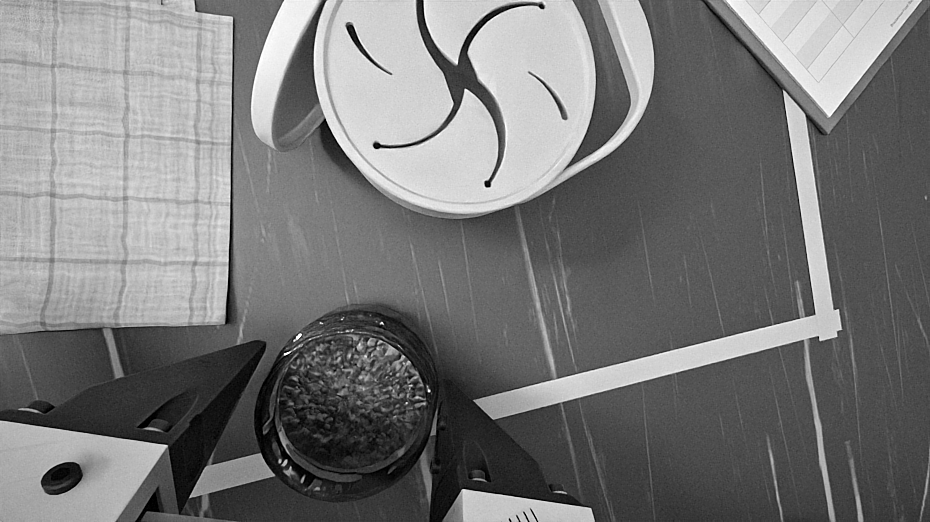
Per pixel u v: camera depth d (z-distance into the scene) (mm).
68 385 175
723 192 226
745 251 228
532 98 121
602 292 215
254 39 186
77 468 81
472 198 118
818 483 238
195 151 180
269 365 188
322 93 110
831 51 231
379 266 196
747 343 229
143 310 173
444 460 132
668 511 222
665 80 219
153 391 110
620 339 217
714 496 227
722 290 226
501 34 120
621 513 218
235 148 185
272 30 109
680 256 222
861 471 242
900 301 246
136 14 174
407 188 115
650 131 218
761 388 231
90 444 87
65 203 171
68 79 170
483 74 120
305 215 190
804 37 228
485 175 119
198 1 182
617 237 216
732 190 227
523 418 208
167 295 176
